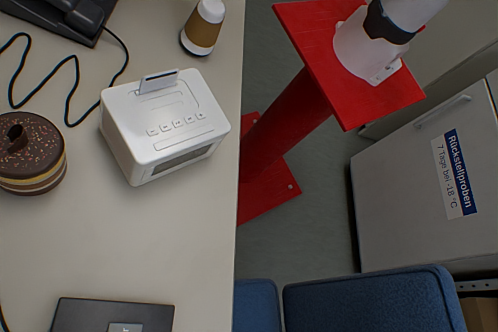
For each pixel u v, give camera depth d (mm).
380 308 555
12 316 383
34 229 422
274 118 1038
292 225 1463
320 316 679
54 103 489
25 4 493
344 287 637
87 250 439
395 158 1364
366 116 755
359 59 763
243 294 793
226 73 650
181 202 517
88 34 529
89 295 422
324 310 672
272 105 1057
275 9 759
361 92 779
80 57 533
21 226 418
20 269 402
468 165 1073
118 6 599
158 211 497
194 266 491
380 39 715
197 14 556
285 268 1374
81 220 449
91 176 475
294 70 1831
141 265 461
